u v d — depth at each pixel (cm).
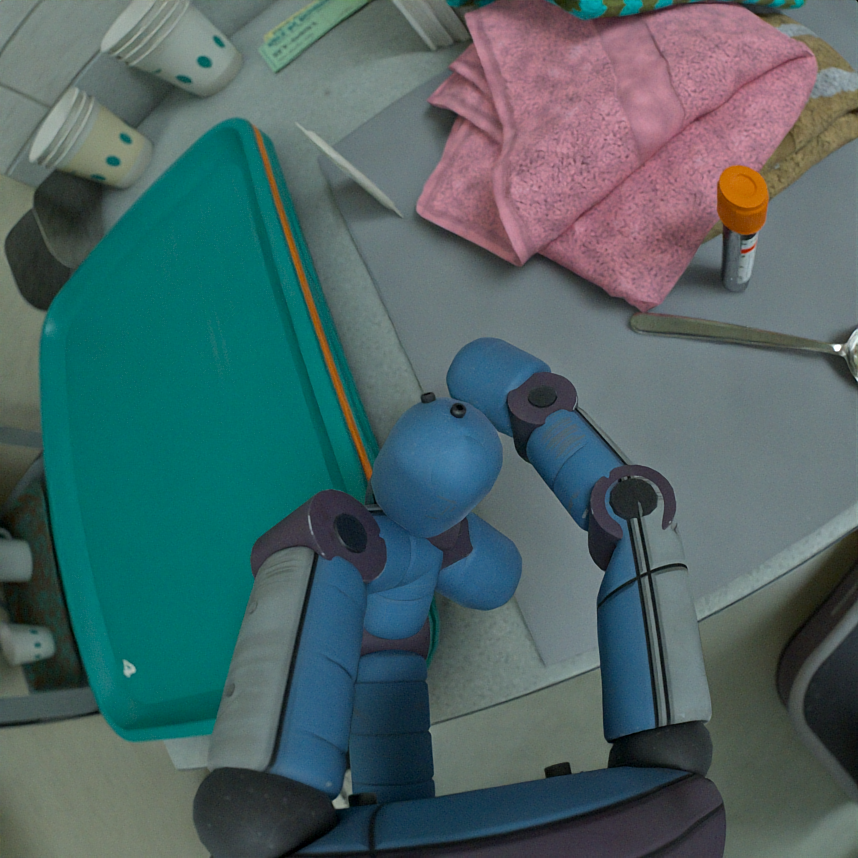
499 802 5.3
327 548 8.8
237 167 32.1
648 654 8.3
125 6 32.9
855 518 16.9
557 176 18.4
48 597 76.0
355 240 29.1
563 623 21.7
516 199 19.4
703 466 20.0
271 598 7.9
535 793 5.3
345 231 30.0
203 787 5.6
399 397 27.0
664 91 15.4
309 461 26.0
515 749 107.5
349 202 29.7
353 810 6.2
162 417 31.6
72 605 32.5
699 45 14.4
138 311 34.7
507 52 20.3
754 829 78.0
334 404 23.8
